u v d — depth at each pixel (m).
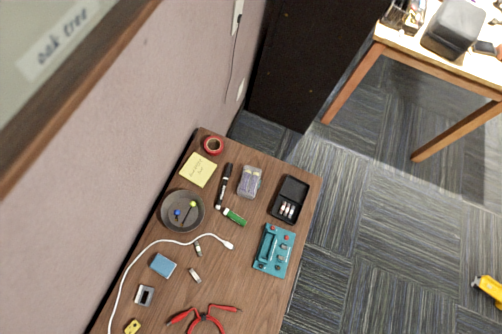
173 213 0.765
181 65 0.584
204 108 0.916
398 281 1.580
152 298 0.683
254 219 0.796
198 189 0.805
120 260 0.701
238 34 0.961
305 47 1.298
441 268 1.647
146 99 0.492
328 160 1.813
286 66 1.431
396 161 1.889
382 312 1.503
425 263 1.644
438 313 1.545
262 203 0.817
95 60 0.279
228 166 0.831
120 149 0.473
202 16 0.588
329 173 1.778
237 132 1.793
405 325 1.495
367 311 1.494
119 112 0.423
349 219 1.680
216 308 0.696
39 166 0.308
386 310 1.510
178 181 0.805
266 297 0.722
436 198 1.825
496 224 1.816
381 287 1.553
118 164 0.487
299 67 1.407
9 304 0.354
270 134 1.823
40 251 0.371
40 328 0.453
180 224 0.749
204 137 0.871
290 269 0.758
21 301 0.375
